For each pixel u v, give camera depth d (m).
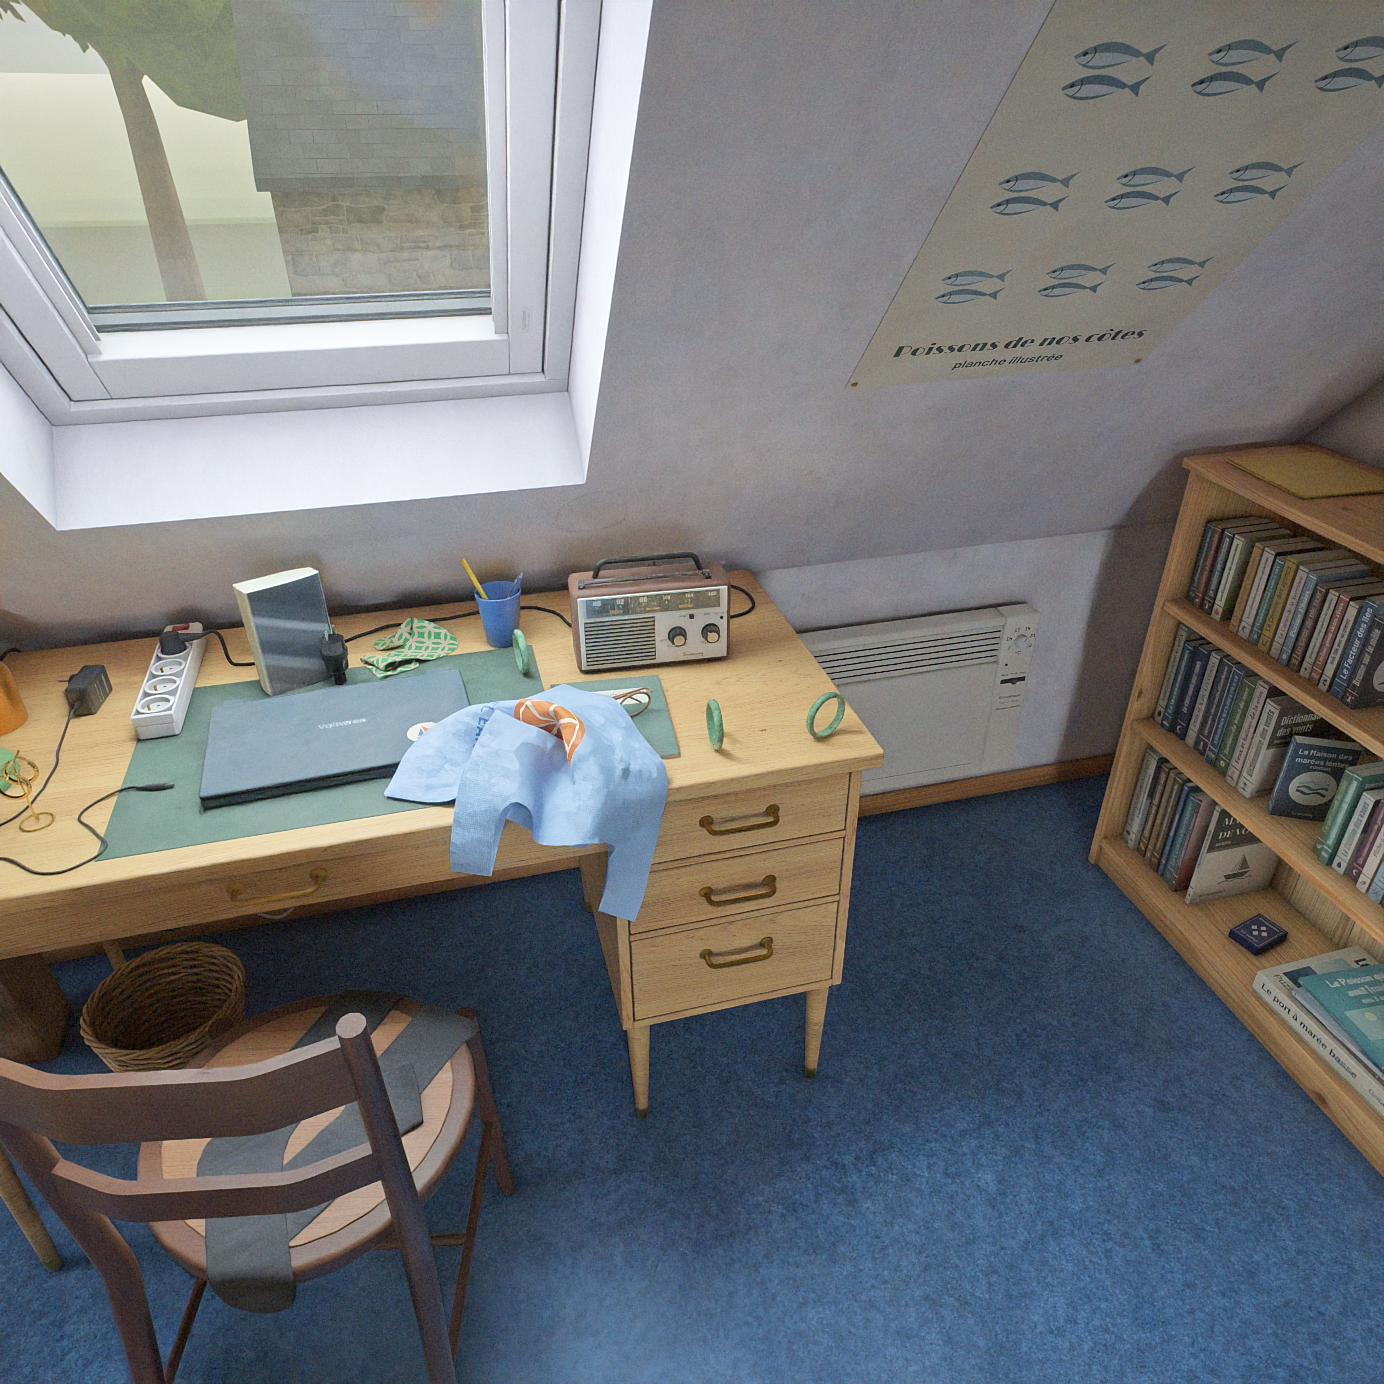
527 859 1.410
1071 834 2.451
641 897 1.352
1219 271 1.361
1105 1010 1.999
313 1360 1.471
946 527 2.059
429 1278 1.161
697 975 1.613
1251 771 1.900
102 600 1.642
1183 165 1.142
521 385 1.572
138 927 1.295
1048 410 1.650
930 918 2.211
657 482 1.620
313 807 1.335
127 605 1.676
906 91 0.963
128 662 1.661
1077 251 1.254
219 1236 1.148
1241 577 1.883
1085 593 2.345
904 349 1.386
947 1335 1.495
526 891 2.285
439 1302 1.187
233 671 1.636
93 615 1.687
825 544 2.017
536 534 1.715
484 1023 1.973
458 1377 1.450
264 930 2.187
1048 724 2.528
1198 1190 1.686
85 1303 1.542
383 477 1.519
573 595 1.552
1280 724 1.835
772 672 1.631
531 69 1.061
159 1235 1.157
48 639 1.743
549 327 1.450
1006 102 1.000
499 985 2.053
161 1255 1.600
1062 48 0.951
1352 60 1.045
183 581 1.632
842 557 2.105
